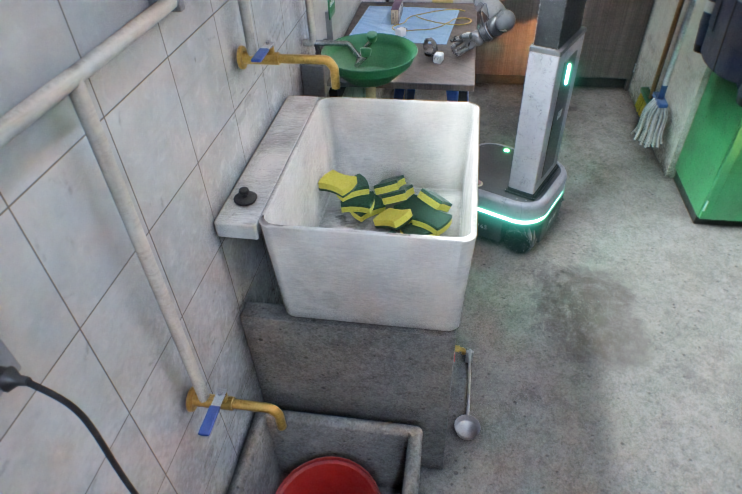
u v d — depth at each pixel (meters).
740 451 1.615
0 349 0.544
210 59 1.038
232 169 1.179
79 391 0.732
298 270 1.154
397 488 1.552
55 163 0.656
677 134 2.548
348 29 2.233
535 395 1.781
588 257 2.258
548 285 2.147
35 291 0.640
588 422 1.702
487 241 2.355
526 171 2.106
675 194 2.556
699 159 2.355
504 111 3.210
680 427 1.679
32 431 0.652
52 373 0.678
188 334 1.033
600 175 2.692
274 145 1.308
